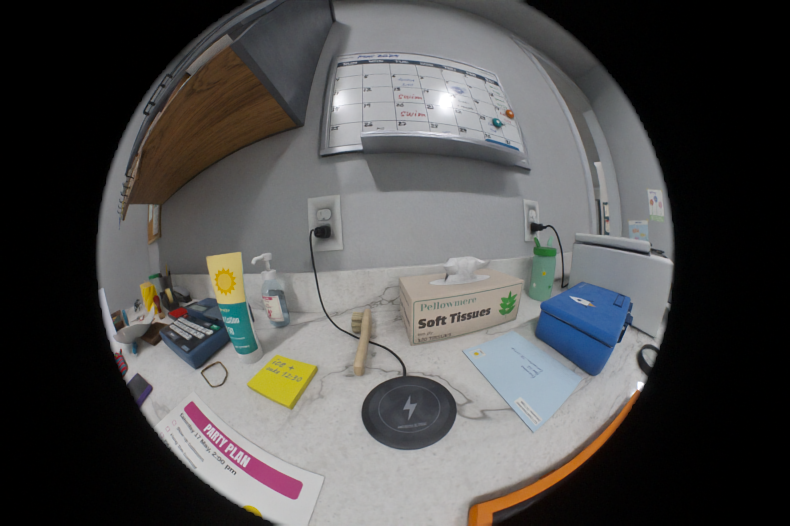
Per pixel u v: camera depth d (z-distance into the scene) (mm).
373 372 187
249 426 68
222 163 309
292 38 99
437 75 286
